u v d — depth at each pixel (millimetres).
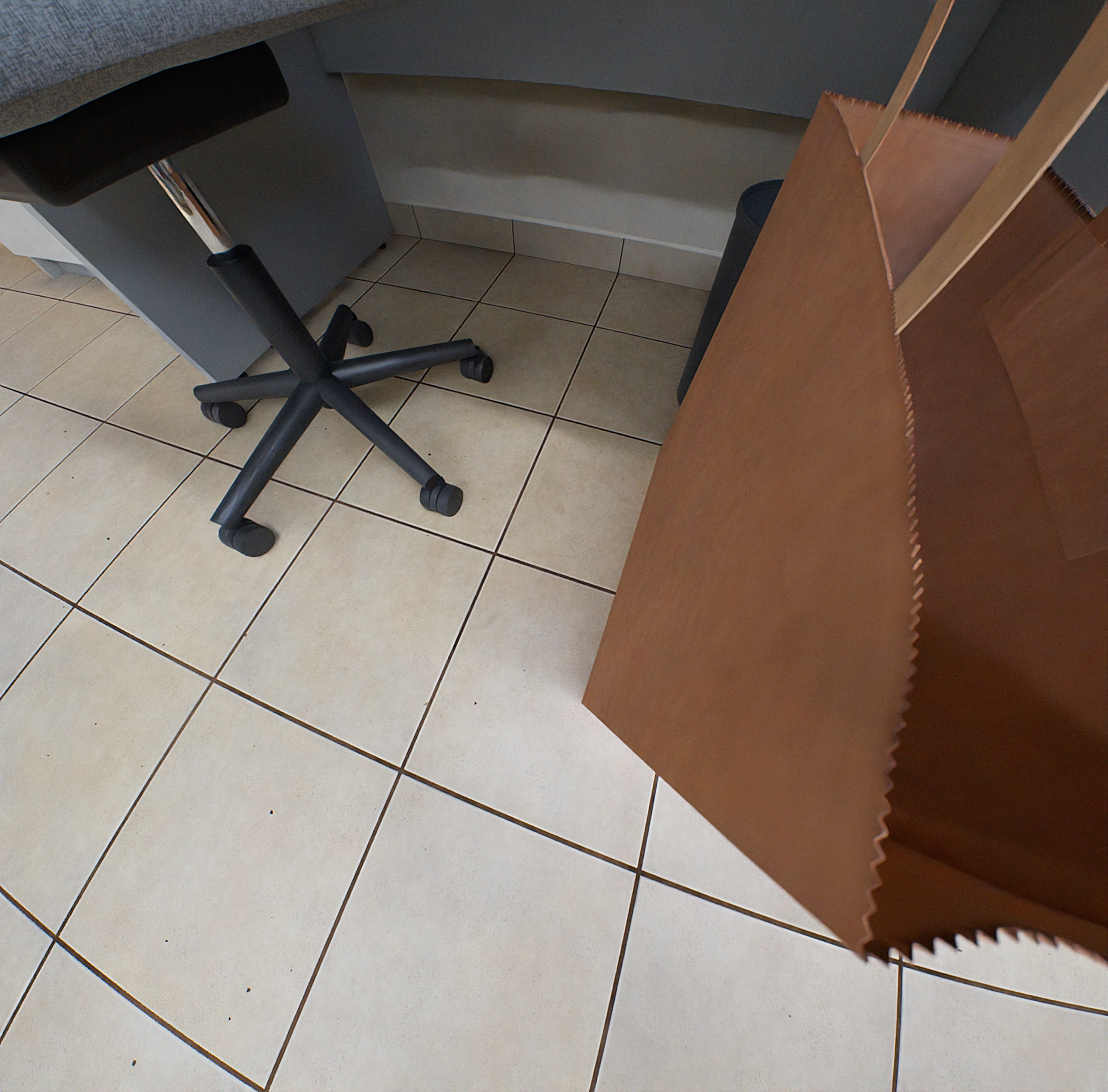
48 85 104
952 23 340
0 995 260
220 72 218
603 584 455
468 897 314
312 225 654
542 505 509
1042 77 257
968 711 127
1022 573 123
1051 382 132
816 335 130
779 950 295
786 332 165
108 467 539
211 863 320
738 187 595
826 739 53
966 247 67
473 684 400
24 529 486
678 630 162
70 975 273
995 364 161
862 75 403
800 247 183
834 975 285
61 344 691
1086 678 96
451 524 493
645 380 629
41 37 96
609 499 514
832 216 153
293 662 408
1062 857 88
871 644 56
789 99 446
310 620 431
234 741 369
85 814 333
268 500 510
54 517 496
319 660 410
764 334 201
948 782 126
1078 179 218
